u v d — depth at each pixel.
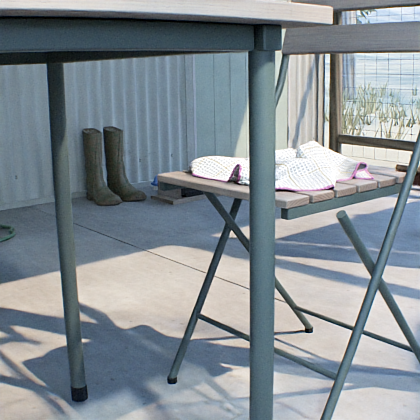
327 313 1.684
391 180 1.091
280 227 2.614
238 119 3.982
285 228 2.597
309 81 4.377
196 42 0.628
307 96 4.397
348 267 2.071
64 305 1.200
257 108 0.703
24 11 0.471
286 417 1.174
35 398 1.253
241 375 1.348
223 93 3.866
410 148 4.042
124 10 0.523
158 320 1.660
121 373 1.364
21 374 1.356
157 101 3.557
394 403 1.208
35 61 1.071
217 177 1.109
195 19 0.608
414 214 2.802
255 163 0.718
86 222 2.760
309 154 1.094
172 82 3.612
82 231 2.605
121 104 3.401
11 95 2.996
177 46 0.614
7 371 1.369
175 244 2.387
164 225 2.683
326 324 1.610
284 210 0.933
